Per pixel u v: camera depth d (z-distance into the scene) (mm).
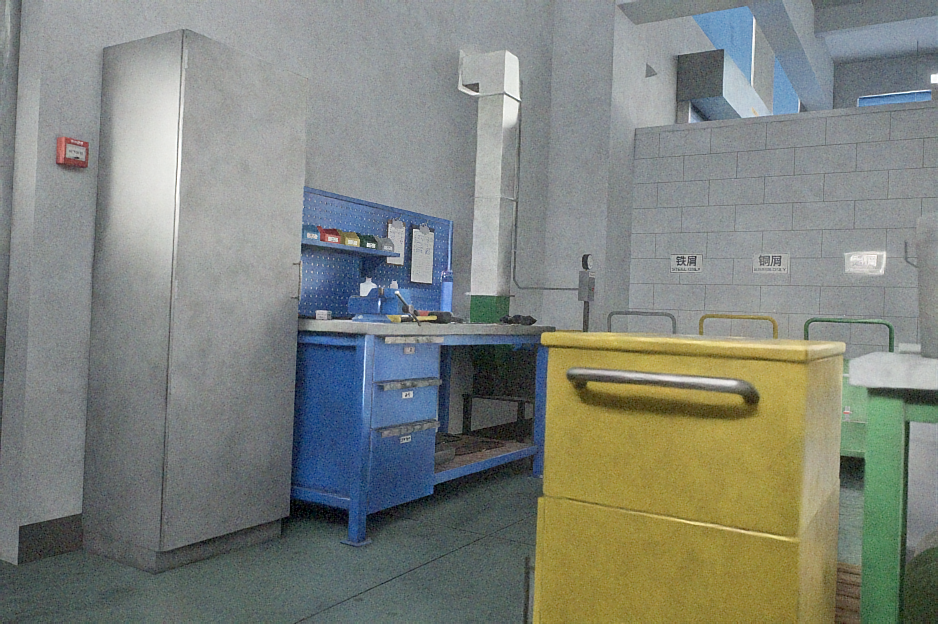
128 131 2650
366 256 3970
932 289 1371
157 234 2552
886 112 5235
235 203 2705
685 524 1302
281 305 2911
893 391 1170
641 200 6115
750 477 1250
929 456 3111
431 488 3332
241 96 2714
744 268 5688
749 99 9739
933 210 5075
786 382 1226
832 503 1612
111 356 2661
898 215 5179
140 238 2598
